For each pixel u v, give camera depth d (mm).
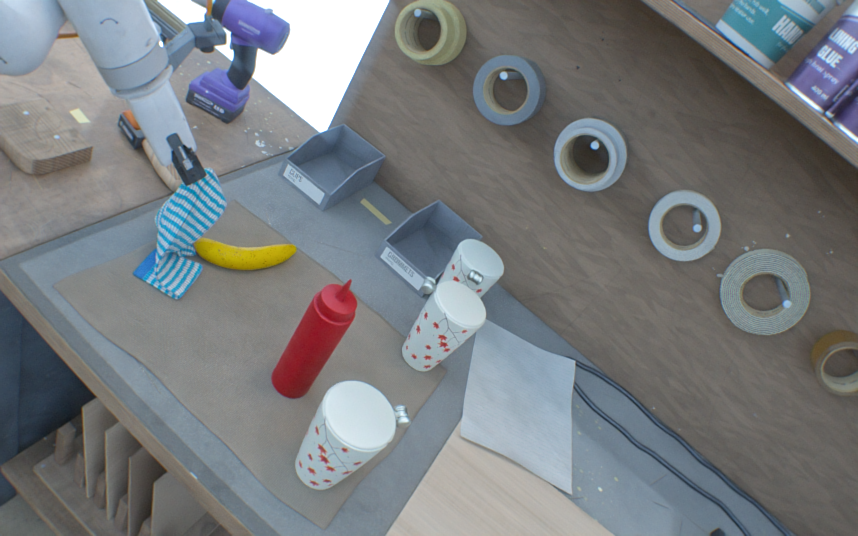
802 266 927
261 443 712
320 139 1168
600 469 972
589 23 949
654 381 1130
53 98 958
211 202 800
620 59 948
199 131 1094
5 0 483
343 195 1145
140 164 953
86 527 1121
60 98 967
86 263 767
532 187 1105
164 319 768
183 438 668
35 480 1142
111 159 927
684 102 926
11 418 1053
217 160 1060
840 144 651
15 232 742
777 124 871
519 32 1009
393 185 1245
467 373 985
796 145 869
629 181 1016
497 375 1015
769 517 1090
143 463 1026
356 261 1051
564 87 1009
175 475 667
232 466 674
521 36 1010
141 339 729
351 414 636
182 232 791
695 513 1005
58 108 948
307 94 1746
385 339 947
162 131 642
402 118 1177
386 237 1144
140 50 576
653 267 1051
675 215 1000
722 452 1114
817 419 1002
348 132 1222
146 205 897
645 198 1014
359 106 1212
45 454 1187
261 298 880
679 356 1088
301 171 1089
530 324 1171
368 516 714
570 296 1150
